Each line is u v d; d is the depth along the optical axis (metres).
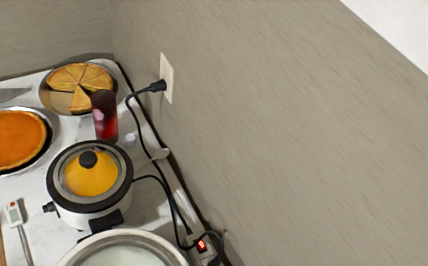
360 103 0.433
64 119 1.173
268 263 0.750
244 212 0.786
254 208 0.740
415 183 0.396
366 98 0.423
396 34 0.368
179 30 0.833
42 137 1.083
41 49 1.302
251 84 0.629
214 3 0.666
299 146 0.557
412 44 0.356
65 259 0.720
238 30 0.620
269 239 0.719
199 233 0.937
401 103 0.385
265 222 0.715
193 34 0.775
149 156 1.103
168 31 0.891
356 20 0.407
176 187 1.054
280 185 0.633
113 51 1.435
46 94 1.221
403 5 0.353
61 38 1.308
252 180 0.716
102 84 1.229
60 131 1.143
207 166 0.900
